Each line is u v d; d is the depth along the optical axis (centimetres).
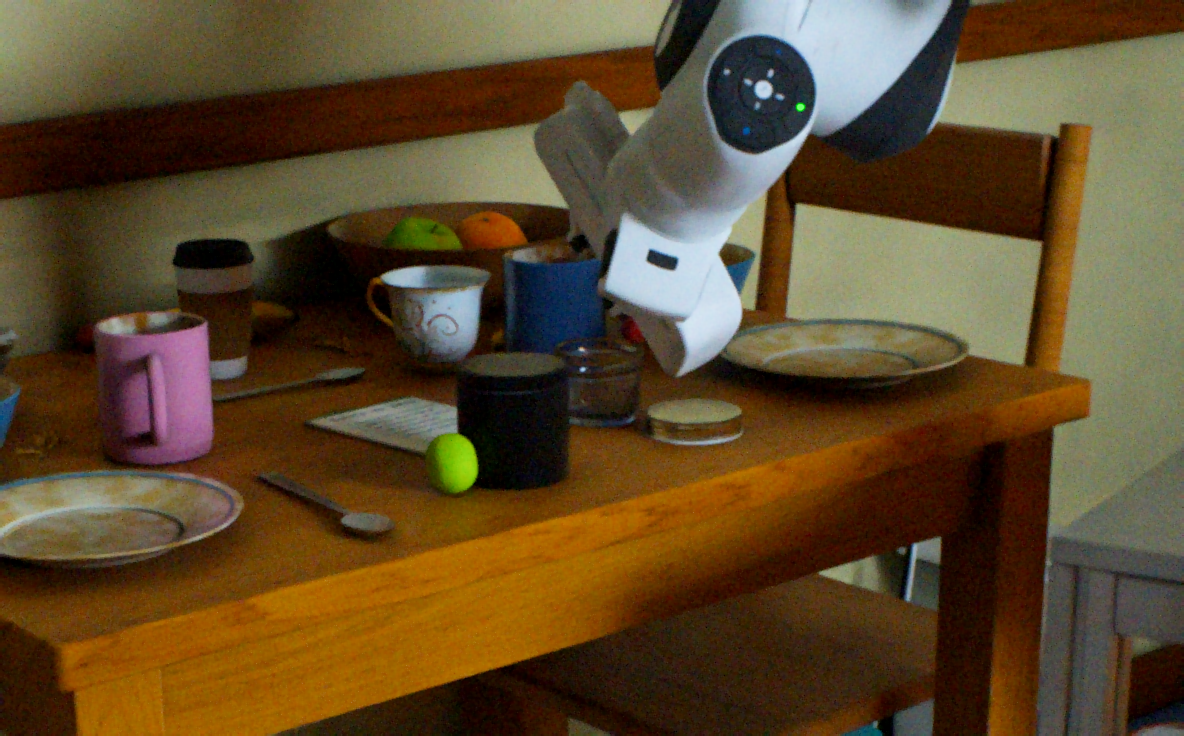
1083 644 145.2
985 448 192.2
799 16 154.1
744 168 151.3
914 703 212.0
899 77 155.6
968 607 197.2
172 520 162.9
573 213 175.1
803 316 269.6
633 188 160.2
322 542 158.7
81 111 211.0
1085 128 207.9
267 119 220.4
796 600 232.8
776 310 238.2
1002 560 193.9
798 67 150.0
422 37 230.2
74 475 168.3
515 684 217.6
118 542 158.7
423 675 163.8
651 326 172.8
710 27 154.2
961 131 216.8
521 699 247.7
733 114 149.2
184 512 162.9
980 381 192.7
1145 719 321.3
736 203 156.0
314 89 223.0
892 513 187.8
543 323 195.4
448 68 232.9
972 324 286.6
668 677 214.7
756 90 149.5
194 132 216.3
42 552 157.2
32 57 207.0
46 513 165.0
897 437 179.9
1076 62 285.9
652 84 246.3
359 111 226.1
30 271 212.0
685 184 154.9
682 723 204.4
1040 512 195.3
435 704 251.9
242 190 222.7
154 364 172.4
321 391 197.0
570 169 172.3
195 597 149.1
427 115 230.8
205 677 153.2
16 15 205.2
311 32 222.8
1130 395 307.7
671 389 193.7
